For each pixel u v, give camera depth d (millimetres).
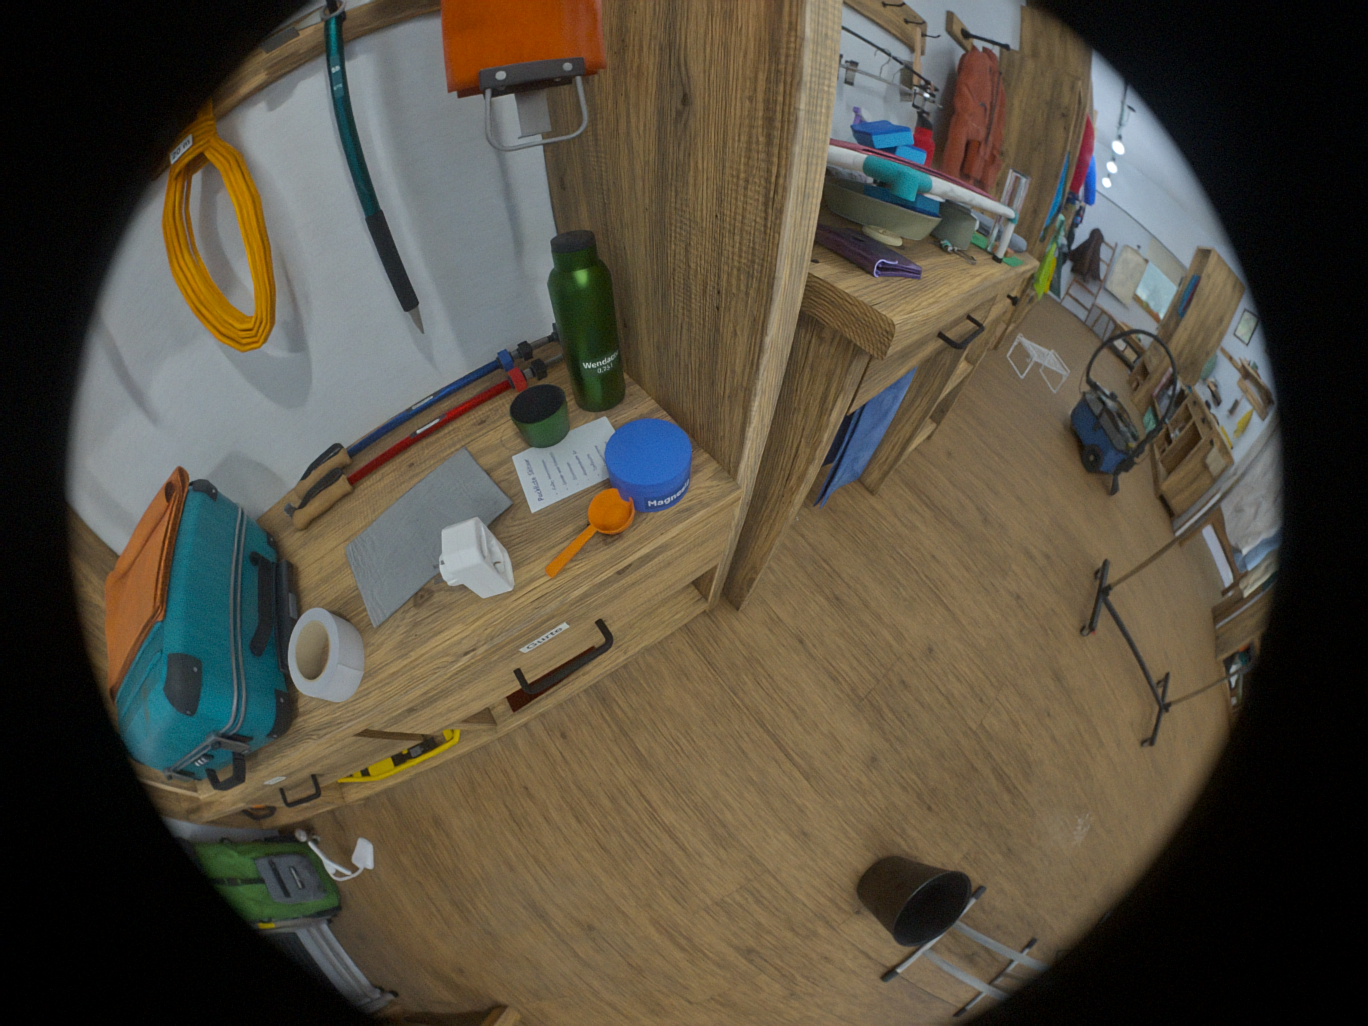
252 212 136
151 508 131
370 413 529
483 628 362
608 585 421
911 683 830
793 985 301
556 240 346
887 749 732
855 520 1137
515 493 463
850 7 263
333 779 349
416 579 387
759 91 143
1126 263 1636
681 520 440
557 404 518
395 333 473
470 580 331
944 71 465
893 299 260
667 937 453
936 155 818
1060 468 1266
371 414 532
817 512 1157
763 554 679
